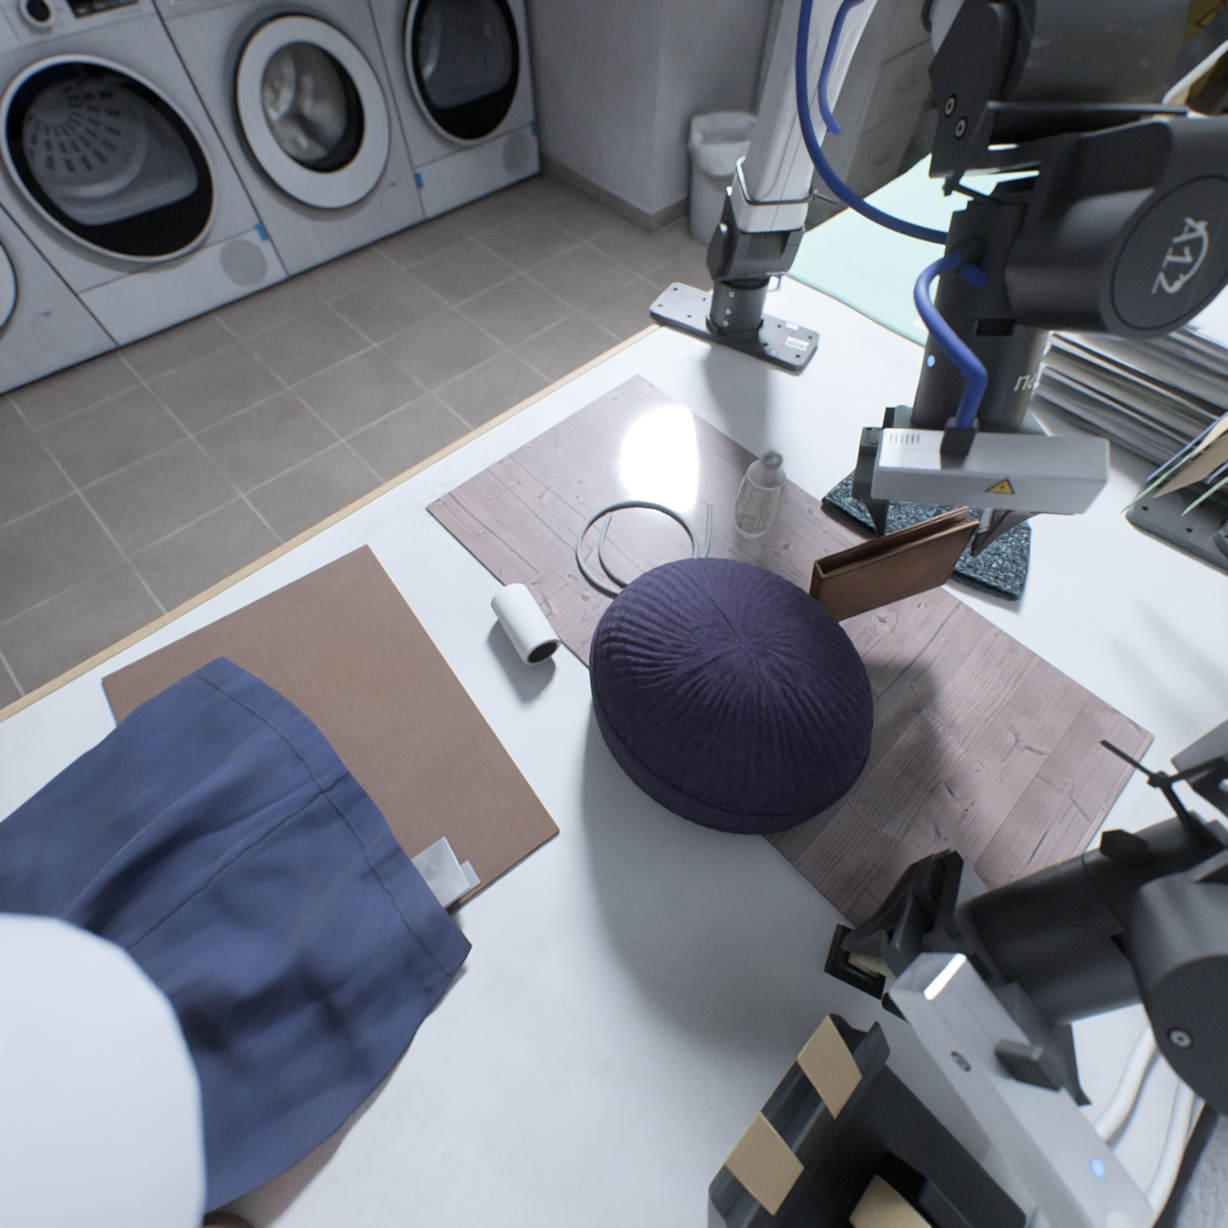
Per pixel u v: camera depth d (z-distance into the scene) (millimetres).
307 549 553
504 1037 376
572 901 414
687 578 380
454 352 2055
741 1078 369
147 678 484
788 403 665
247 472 1768
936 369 320
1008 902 286
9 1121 87
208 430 1847
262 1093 358
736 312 675
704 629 352
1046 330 273
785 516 582
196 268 2009
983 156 263
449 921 390
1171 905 215
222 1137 349
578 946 401
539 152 2606
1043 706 492
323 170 2056
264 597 523
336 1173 344
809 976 396
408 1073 366
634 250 2388
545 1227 335
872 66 2043
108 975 118
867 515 570
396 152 2200
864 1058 312
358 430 1862
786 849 432
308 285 2220
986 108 246
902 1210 282
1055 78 245
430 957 386
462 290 2230
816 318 743
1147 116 265
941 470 267
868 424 652
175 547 1630
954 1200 331
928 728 480
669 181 2341
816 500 594
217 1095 358
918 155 2620
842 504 578
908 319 738
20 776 447
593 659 425
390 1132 353
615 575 538
